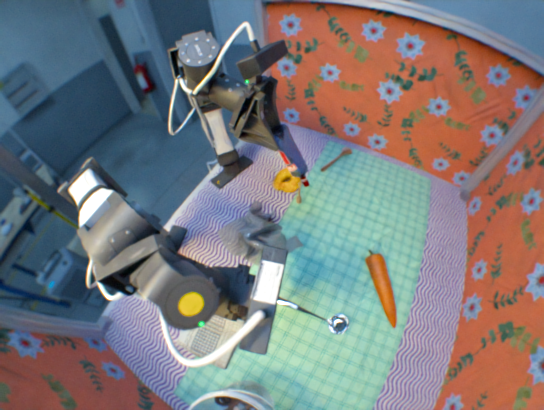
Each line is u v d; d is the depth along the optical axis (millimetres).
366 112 775
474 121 537
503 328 310
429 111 620
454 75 470
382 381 435
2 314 199
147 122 2816
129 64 2703
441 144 690
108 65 2171
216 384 455
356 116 816
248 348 185
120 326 533
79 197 216
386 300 528
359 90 711
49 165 2016
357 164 862
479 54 371
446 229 674
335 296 583
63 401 191
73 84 1921
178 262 192
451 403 322
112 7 1251
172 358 491
